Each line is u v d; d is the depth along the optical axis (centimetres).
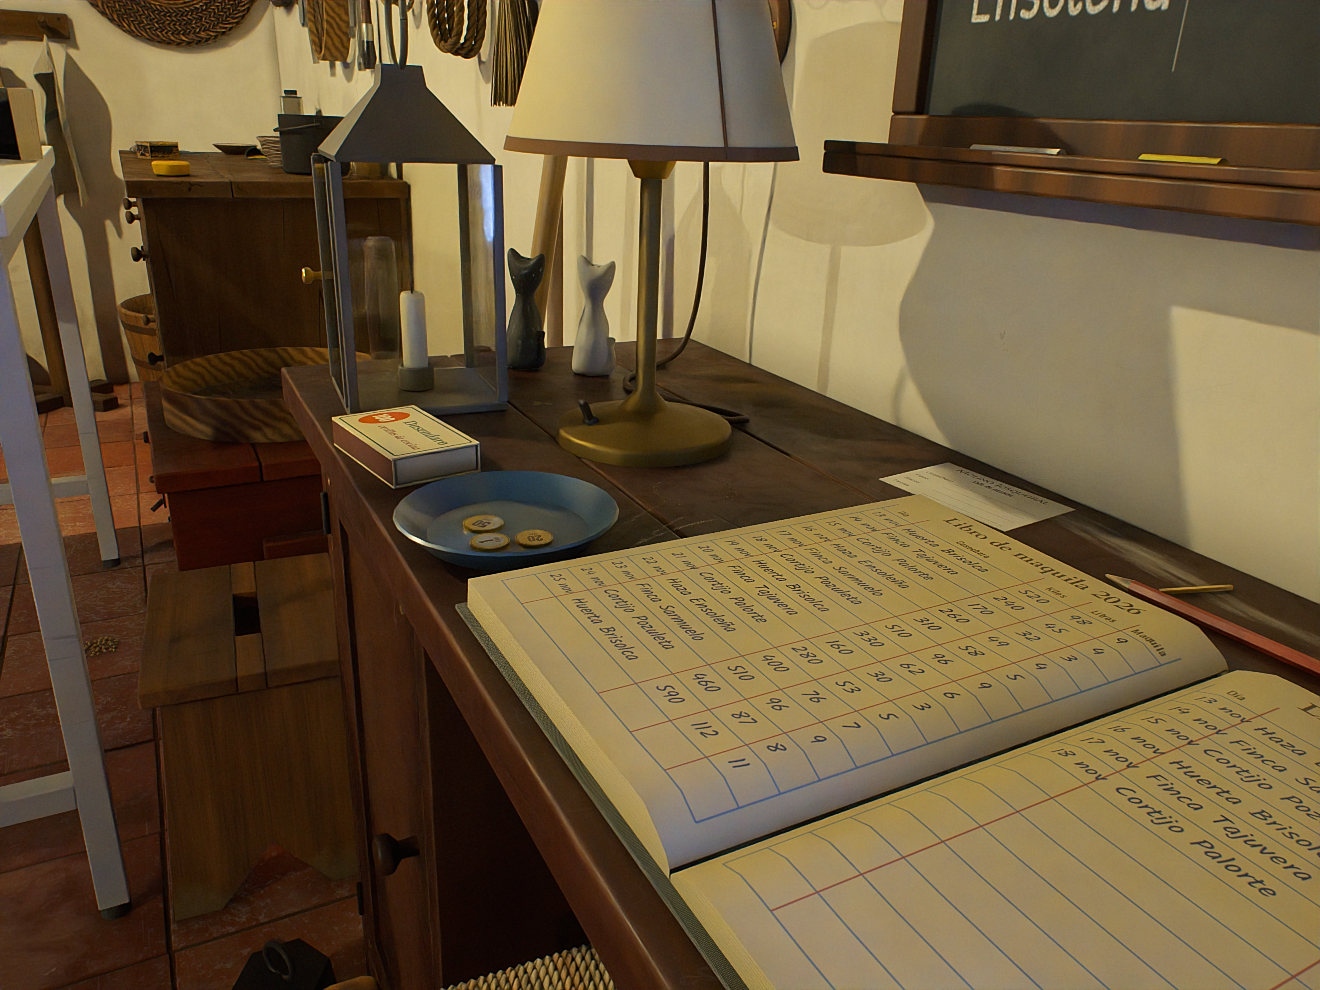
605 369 96.2
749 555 53.7
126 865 140.6
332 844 136.9
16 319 105.1
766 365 102.1
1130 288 63.5
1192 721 41.0
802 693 41.0
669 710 39.5
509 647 45.3
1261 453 57.4
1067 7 63.0
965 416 77.9
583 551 58.2
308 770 131.5
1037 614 48.4
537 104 64.5
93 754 122.9
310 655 126.3
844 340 90.1
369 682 93.6
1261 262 55.9
